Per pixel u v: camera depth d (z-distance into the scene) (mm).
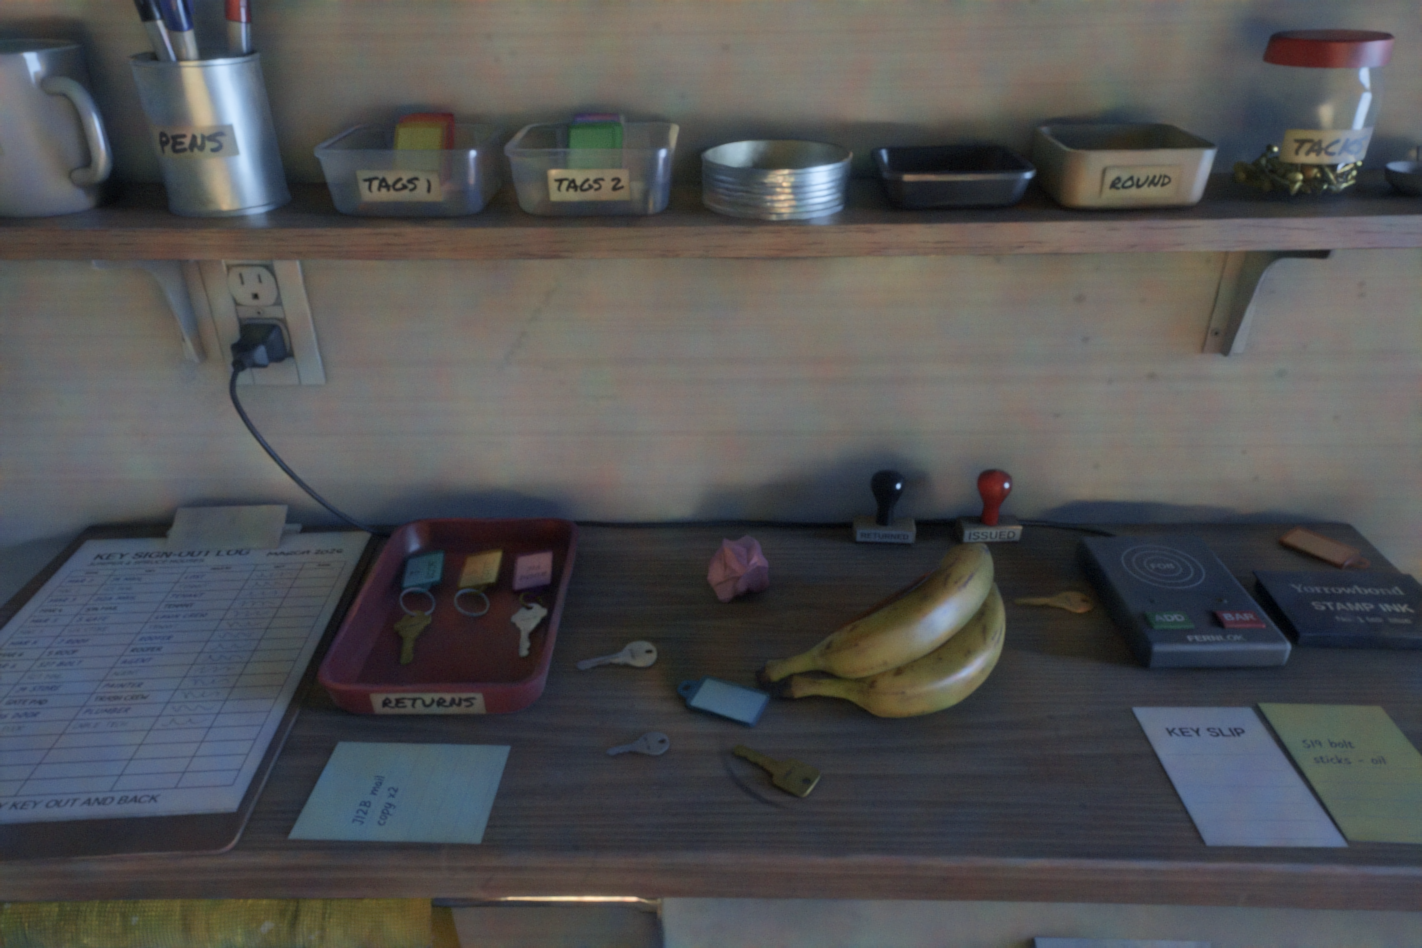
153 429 778
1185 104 652
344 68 651
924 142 665
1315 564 745
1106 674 640
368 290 721
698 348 737
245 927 638
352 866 526
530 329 733
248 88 592
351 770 576
